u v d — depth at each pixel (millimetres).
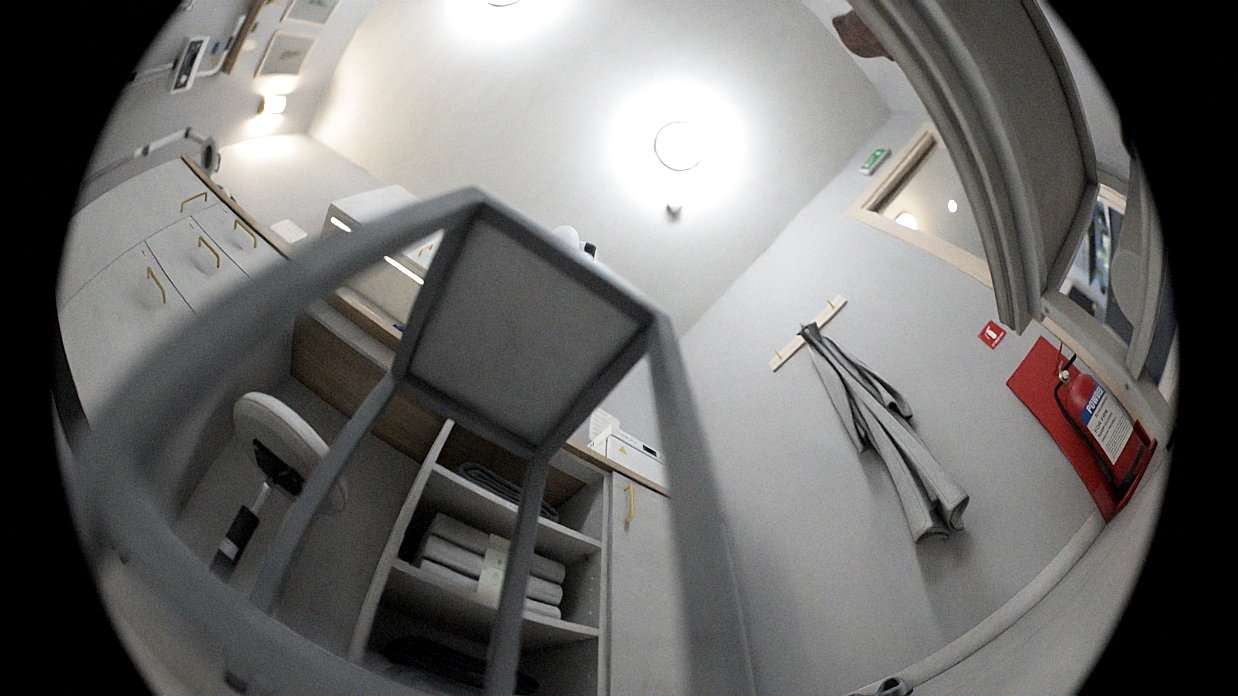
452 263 516
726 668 149
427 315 553
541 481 673
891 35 216
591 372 641
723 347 2326
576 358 625
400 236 262
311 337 796
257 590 204
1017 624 244
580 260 502
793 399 1570
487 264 529
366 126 1877
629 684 549
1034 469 457
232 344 102
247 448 474
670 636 711
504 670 356
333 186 1672
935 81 227
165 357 60
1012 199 266
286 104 1300
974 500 623
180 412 68
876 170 1720
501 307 570
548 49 1712
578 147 2130
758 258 2535
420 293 518
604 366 634
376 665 529
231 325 100
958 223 2077
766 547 1238
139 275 210
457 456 1039
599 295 526
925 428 910
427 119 1929
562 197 2328
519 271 537
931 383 959
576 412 651
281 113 1318
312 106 1603
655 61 1772
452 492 718
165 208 295
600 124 2039
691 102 1933
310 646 58
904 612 629
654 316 545
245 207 1002
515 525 587
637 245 2528
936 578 606
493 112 1956
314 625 482
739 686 141
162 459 54
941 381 921
